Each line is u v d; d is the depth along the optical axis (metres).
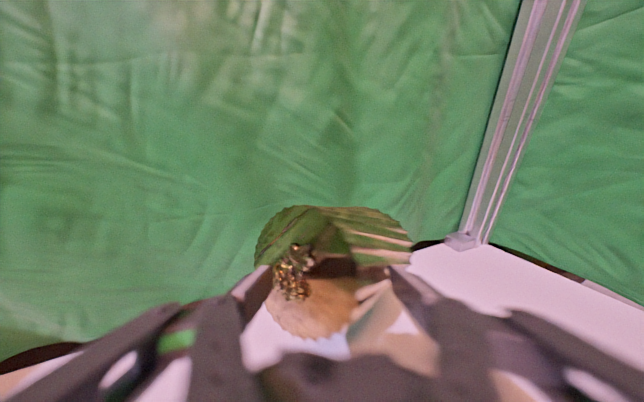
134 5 0.137
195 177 0.206
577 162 0.235
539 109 0.235
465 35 0.224
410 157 0.267
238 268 0.278
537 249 0.304
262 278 0.091
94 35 0.147
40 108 0.155
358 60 0.212
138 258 0.241
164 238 0.240
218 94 0.175
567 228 0.262
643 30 0.173
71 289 0.221
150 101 0.170
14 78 0.144
